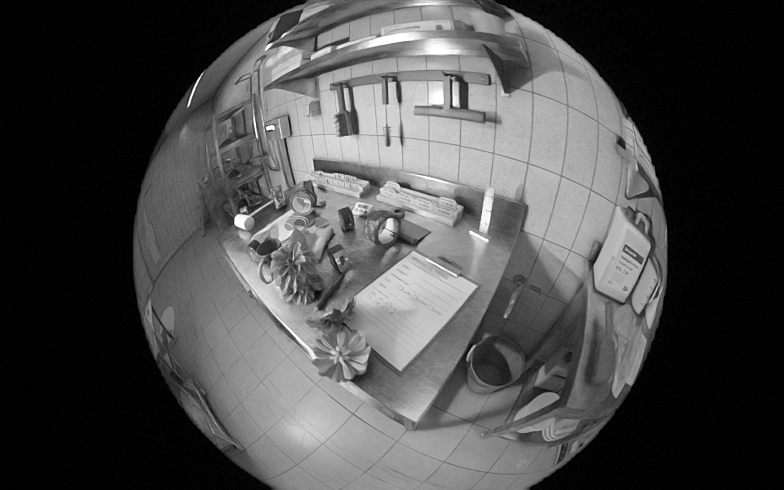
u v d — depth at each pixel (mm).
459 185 788
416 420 334
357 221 820
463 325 488
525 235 759
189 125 1617
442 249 684
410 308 527
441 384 388
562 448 497
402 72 625
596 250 561
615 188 416
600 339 376
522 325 1006
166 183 1687
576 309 677
